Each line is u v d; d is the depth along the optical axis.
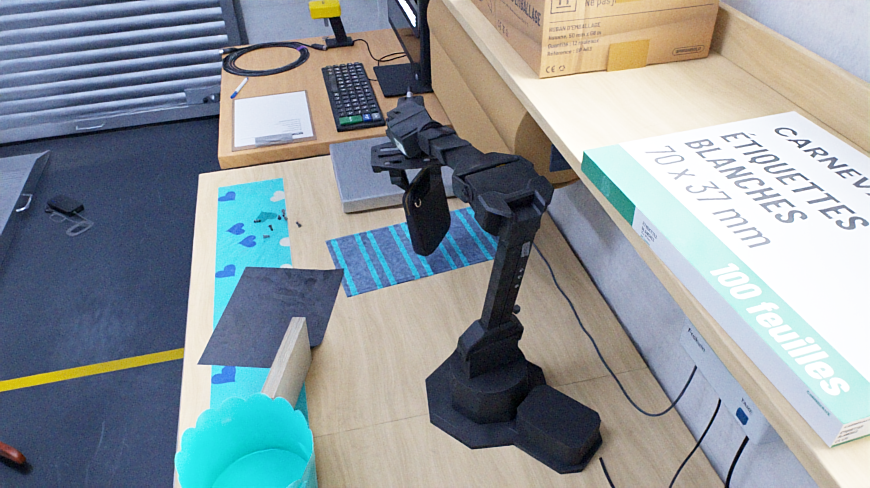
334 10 2.256
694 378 1.042
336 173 1.626
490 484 0.997
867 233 0.471
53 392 2.313
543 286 1.343
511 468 1.017
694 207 0.503
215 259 1.446
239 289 1.364
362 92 2.008
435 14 1.410
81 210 3.202
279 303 1.327
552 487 0.989
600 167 0.554
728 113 0.667
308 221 1.548
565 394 1.125
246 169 1.742
